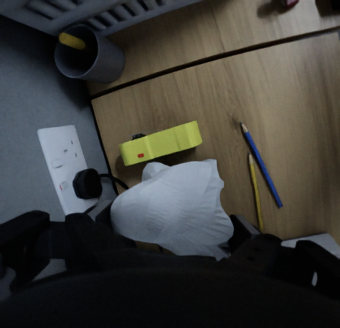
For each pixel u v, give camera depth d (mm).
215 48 353
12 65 272
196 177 124
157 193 118
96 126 464
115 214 122
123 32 376
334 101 331
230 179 398
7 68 264
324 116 340
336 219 372
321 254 84
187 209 120
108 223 129
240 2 326
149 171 145
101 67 324
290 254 95
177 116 392
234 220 135
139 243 470
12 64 273
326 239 349
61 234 93
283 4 305
